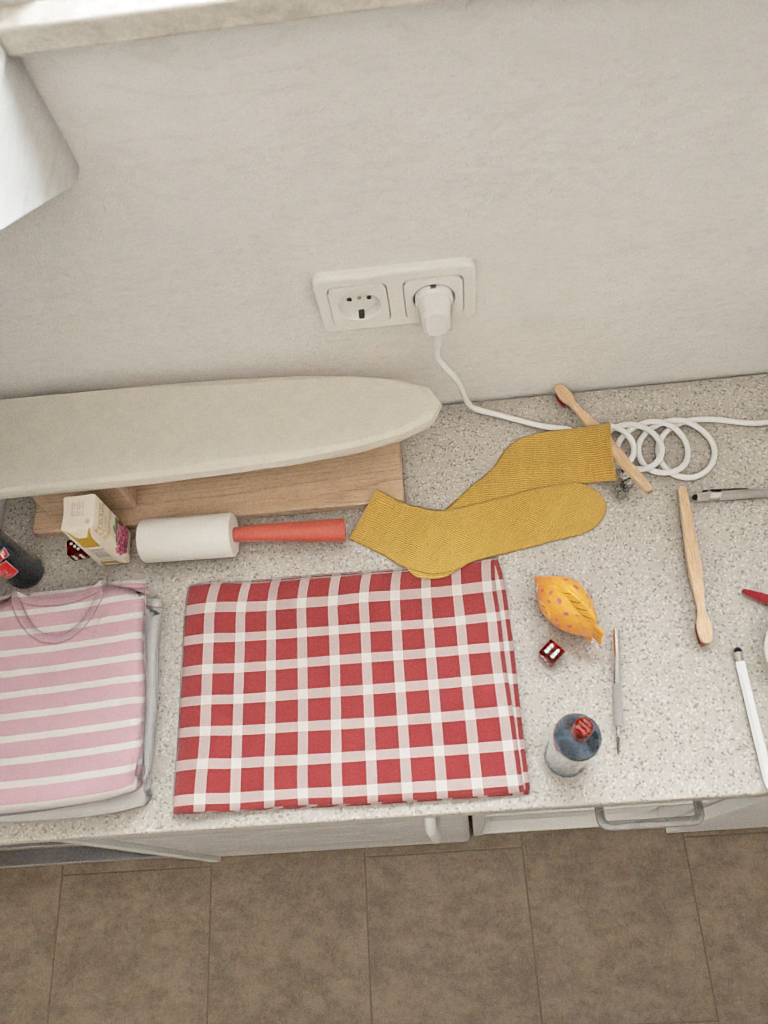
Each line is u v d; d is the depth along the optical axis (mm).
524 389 977
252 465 851
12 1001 1586
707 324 882
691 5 562
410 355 905
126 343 860
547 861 1596
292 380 883
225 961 1579
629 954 1519
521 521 911
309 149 652
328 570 914
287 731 841
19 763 812
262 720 848
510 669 845
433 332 808
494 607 871
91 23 526
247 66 585
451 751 816
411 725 831
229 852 1504
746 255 788
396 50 580
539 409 972
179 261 756
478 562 896
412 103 619
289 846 1441
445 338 881
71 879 1667
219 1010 1546
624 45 586
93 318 822
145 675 843
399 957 1553
